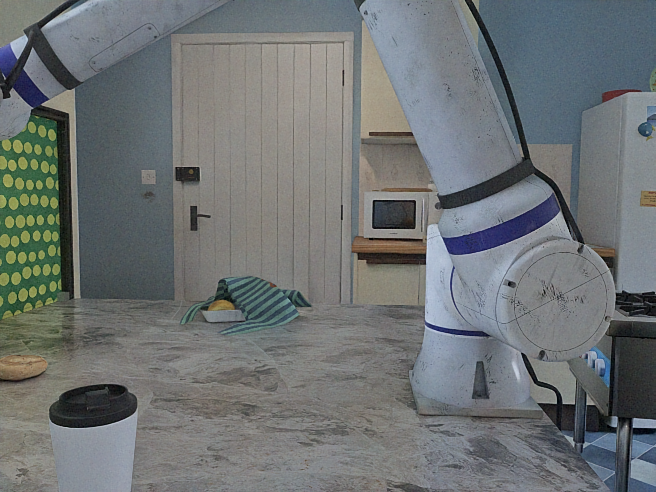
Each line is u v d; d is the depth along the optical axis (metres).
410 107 0.740
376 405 0.960
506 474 0.722
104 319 1.617
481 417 0.911
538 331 0.720
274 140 3.411
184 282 3.531
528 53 3.256
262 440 0.817
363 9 0.731
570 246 0.717
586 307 0.727
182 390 1.026
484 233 0.721
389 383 1.076
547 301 0.718
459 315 0.900
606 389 1.953
